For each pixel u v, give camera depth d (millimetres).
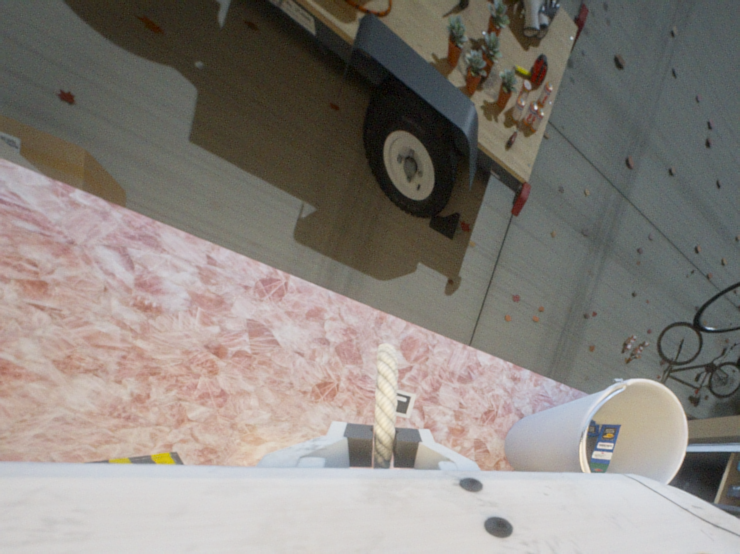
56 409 349
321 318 454
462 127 894
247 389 427
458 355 563
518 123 1053
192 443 410
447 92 860
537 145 1100
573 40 1094
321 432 480
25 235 319
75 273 339
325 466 60
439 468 70
